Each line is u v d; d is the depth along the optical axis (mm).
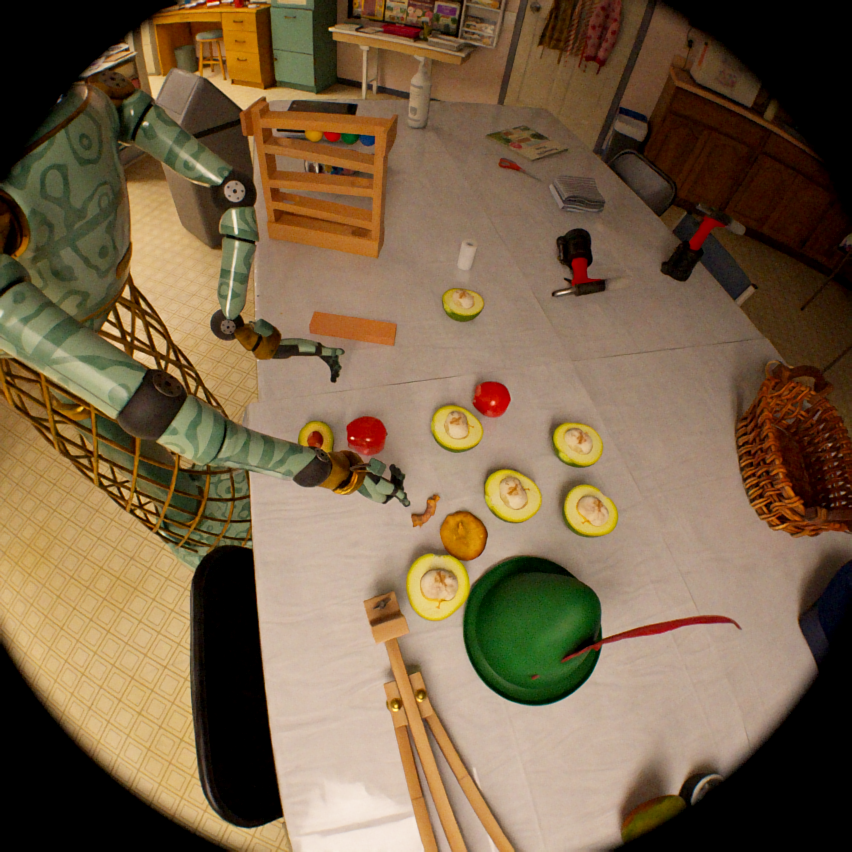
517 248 1283
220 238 2233
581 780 556
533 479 839
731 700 630
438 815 514
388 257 1182
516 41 3131
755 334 1209
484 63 3364
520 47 3161
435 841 478
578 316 1136
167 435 398
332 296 1066
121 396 366
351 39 3268
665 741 592
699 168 2888
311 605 662
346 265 1141
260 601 655
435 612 632
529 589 633
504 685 623
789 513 770
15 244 353
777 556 797
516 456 864
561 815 526
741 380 1082
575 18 2768
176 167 564
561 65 3160
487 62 3350
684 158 2888
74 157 368
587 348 1069
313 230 1129
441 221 1317
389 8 3201
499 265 1222
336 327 972
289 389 890
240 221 621
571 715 609
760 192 2818
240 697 622
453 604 642
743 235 3172
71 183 375
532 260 1257
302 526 733
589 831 511
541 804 534
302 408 868
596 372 1025
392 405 899
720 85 2449
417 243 1235
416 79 1550
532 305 1138
